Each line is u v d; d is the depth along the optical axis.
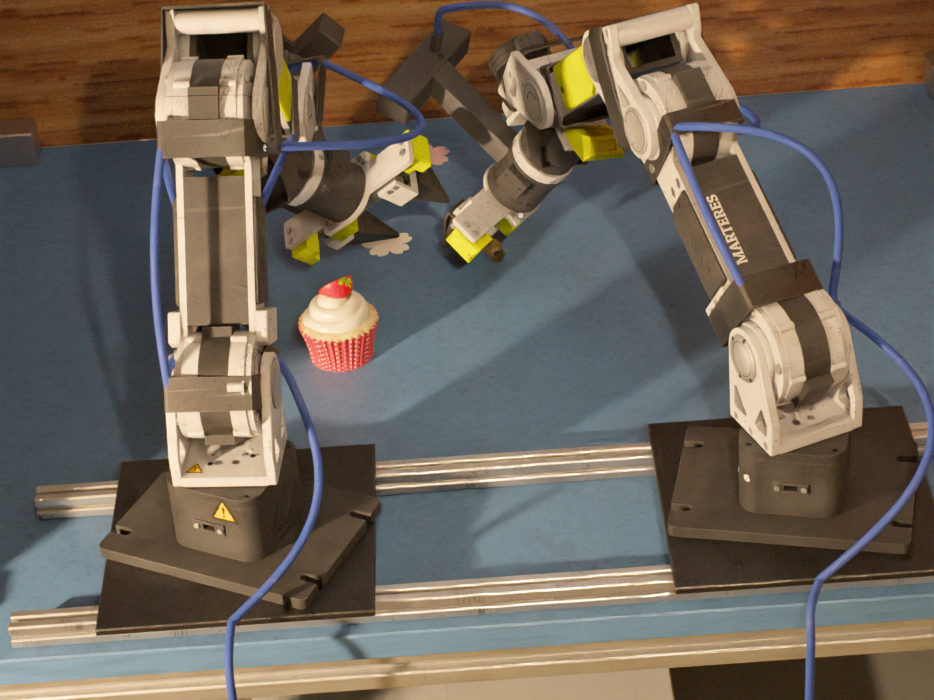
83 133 2.348
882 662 2.515
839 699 2.471
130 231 2.203
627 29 1.754
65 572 1.777
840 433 1.703
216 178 1.682
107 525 1.823
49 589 1.761
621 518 1.787
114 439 1.920
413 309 2.055
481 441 1.883
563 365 1.967
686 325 2.005
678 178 1.730
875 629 1.730
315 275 2.114
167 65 1.698
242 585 1.695
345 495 1.777
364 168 2.001
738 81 2.340
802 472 1.696
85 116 2.338
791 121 2.297
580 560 1.748
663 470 1.791
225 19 1.706
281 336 2.033
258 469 1.701
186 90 1.656
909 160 2.217
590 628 1.696
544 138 1.974
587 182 2.223
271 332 1.698
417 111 1.832
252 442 1.730
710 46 2.317
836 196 1.677
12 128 2.317
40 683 1.722
